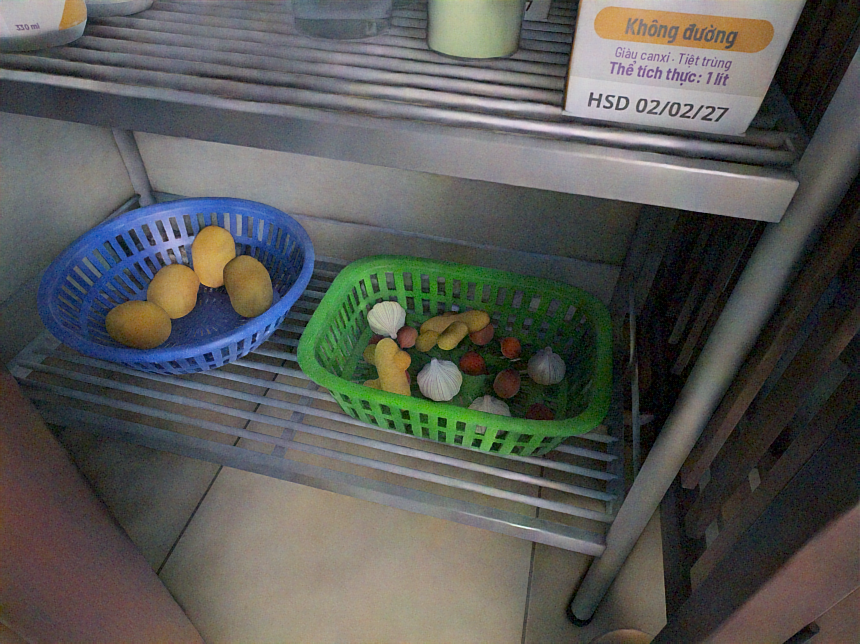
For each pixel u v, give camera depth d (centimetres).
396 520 66.8
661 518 49.6
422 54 35.8
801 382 31.7
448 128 27.5
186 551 63.4
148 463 71.6
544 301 62.6
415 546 64.5
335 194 75.3
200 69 33.0
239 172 76.7
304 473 52.7
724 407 41.7
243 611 58.9
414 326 66.7
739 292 28.9
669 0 24.2
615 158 25.7
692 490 47.6
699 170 25.1
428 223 74.7
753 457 36.7
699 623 36.4
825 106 34.7
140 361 51.5
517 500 51.4
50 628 21.8
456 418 48.1
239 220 82.5
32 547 20.2
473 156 27.2
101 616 24.8
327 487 53.2
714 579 35.4
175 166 78.7
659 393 57.8
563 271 74.6
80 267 63.9
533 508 68.3
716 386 32.5
